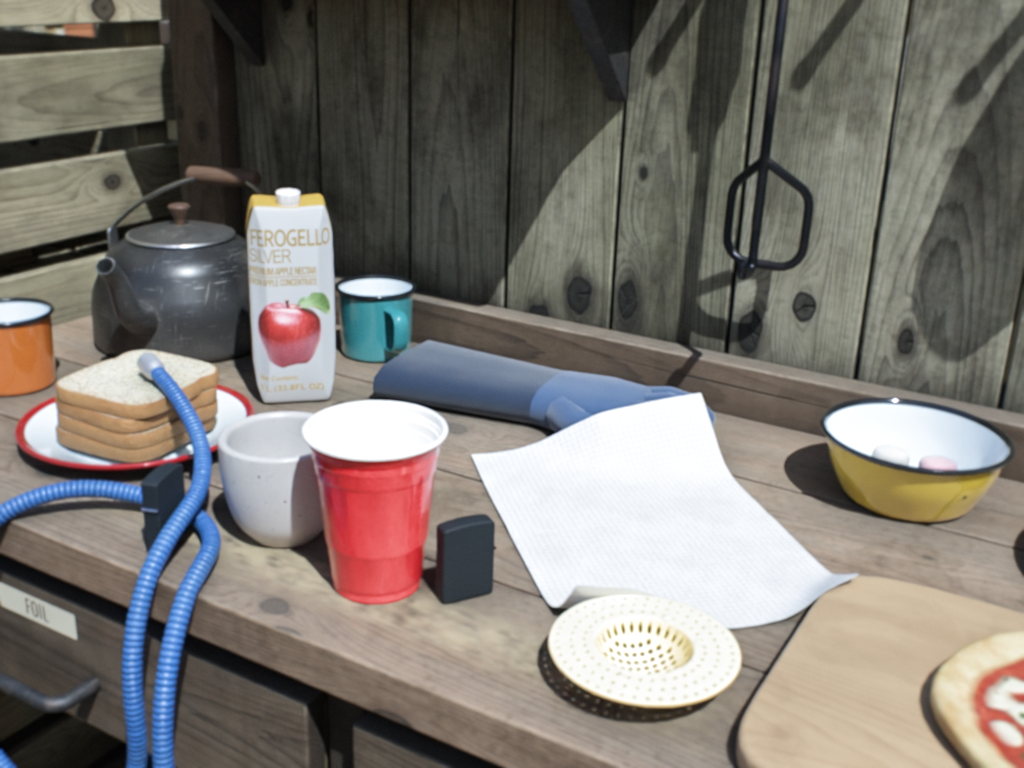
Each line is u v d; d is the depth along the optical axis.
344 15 1.223
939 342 1.002
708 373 1.091
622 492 0.921
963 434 0.953
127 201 1.388
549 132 1.138
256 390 1.111
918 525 0.886
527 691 0.671
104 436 0.930
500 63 1.143
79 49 1.486
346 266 1.325
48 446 0.947
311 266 1.031
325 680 0.715
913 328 1.010
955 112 0.940
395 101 1.222
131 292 1.099
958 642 0.703
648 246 1.118
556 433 1.034
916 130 0.960
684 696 0.634
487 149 1.181
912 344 1.014
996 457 0.912
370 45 1.217
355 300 1.169
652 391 1.048
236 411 1.021
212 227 1.215
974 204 0.953
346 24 1.225
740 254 1.039
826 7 0.968
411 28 1.193
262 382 1.066
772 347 1.083
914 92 0.952
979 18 0.910
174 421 0.951
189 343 1.158
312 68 1.266
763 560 0.824
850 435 0.972
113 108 1.341
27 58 1.229
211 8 1.229
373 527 0.723
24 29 4.490
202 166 1.354
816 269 1.039
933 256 0.983
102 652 0.857
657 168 1.089
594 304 1.169
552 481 0.936
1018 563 0.835
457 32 1.158
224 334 1.172
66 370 1.146
